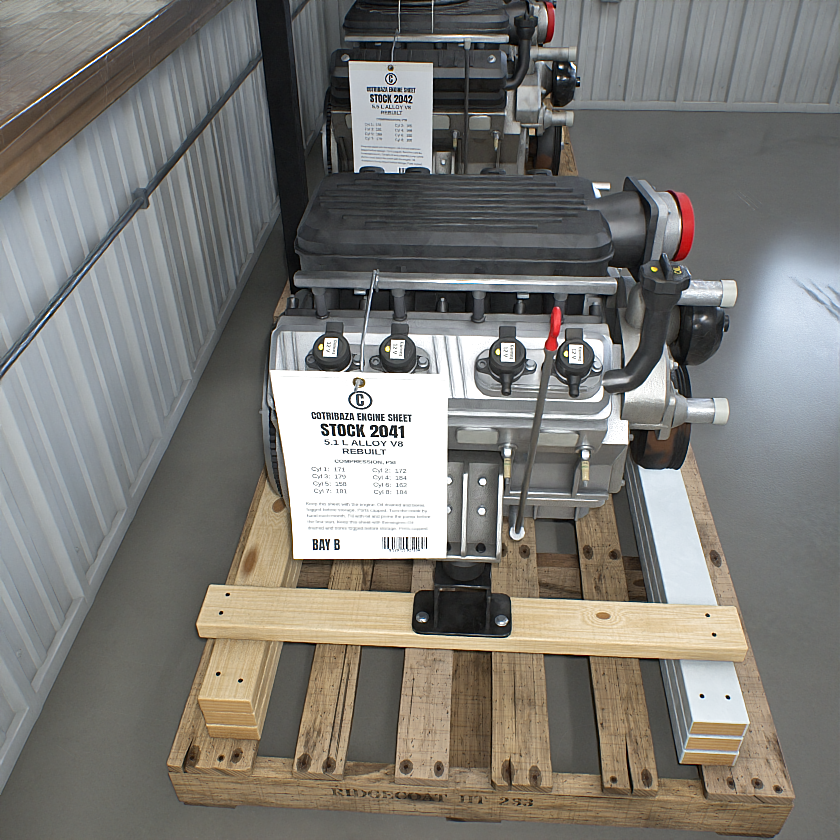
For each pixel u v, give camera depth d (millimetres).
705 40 4138
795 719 1532
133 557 1866
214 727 1343
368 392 986
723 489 2030
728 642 1325
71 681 1609
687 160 3778
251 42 2919
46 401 1583
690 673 1324
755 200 3416
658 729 1518
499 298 1255
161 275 2137
